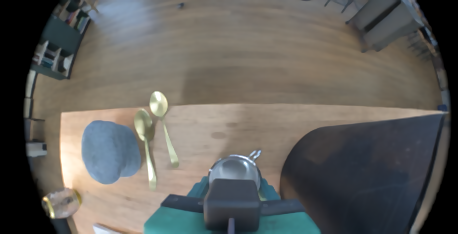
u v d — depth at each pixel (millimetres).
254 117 230
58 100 1092
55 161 988
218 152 222
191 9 1266
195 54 1203
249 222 62
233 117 229
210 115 228
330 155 126
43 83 1099
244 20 1262
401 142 56
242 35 1239
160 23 1238
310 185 131
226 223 62
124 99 1137
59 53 908
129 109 224
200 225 66
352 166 89
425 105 1316
